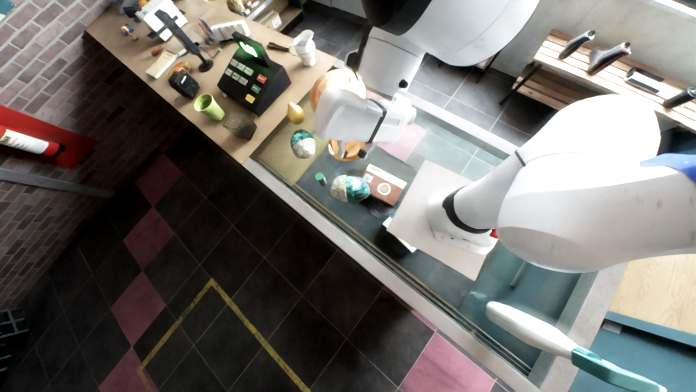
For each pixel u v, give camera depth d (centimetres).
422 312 48.9
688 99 90.3
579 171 17.0
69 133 144.6
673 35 94.1
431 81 179.3
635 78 106.2
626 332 88.1
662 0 87.1
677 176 11.9
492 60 156.5
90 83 139.7
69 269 178.7
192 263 161.8
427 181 56.5
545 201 17.8
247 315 143.7
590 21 113.0
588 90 136.5
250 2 185.3
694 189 11.2
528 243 18.4
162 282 160.8
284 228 159.0
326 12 229.2
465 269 48.7
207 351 140.2
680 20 88.5
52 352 156.9
